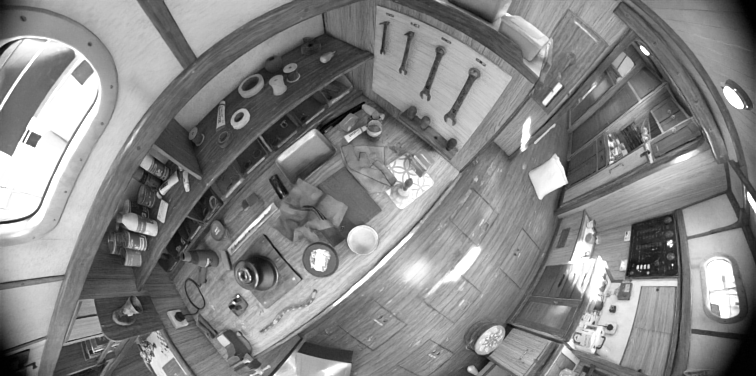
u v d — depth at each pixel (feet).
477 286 4.541
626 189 1.981
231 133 1.758
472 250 4.958
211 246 2.136
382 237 2.339
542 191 5.258
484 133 1.873
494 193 5.587
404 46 1.772
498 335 3.198
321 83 1.989
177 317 1.200
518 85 1.181
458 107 1.777
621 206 2.248
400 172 2.630
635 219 1.752
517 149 5.493
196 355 1.006
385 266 4.823
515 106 1.345
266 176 2.569
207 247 2.121
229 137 1.713
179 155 1.257
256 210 2.392
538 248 4.850
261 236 2.204
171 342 0.818
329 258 1.893
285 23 0.942
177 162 1.174
